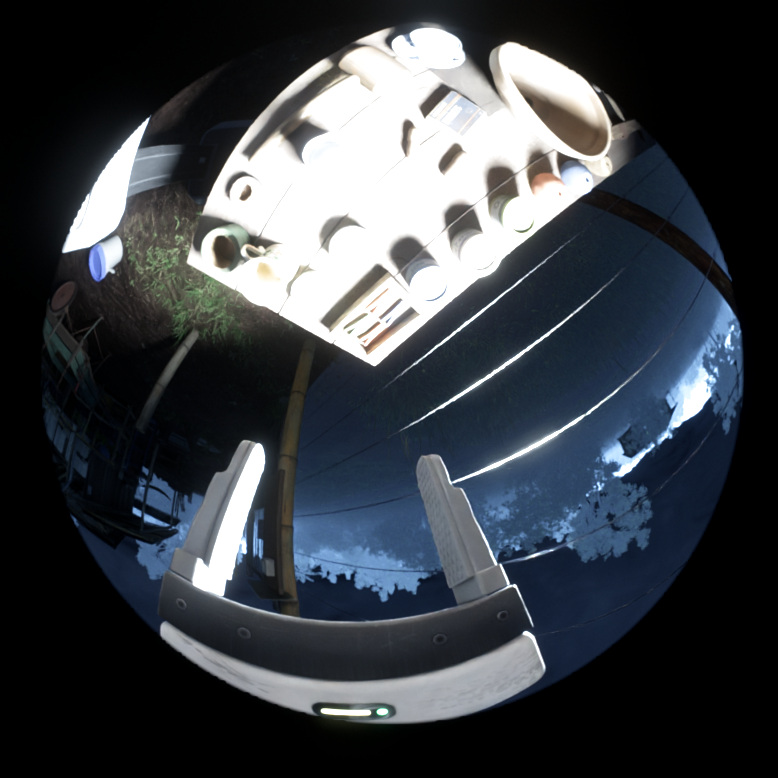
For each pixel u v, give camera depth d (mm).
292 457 910
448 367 1893
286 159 214
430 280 388
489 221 345
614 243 906
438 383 2016
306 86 94
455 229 361
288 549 613
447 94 126
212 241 267
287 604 420
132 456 2659
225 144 307
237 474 73
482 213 333
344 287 437
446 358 1833
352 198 299
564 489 5627
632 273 1136
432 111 160
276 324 1338
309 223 322
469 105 139
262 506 1500
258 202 263
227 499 60
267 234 317
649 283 1135
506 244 384
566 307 1458
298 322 485
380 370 1856
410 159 241
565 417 3827
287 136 172
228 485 66
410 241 377
